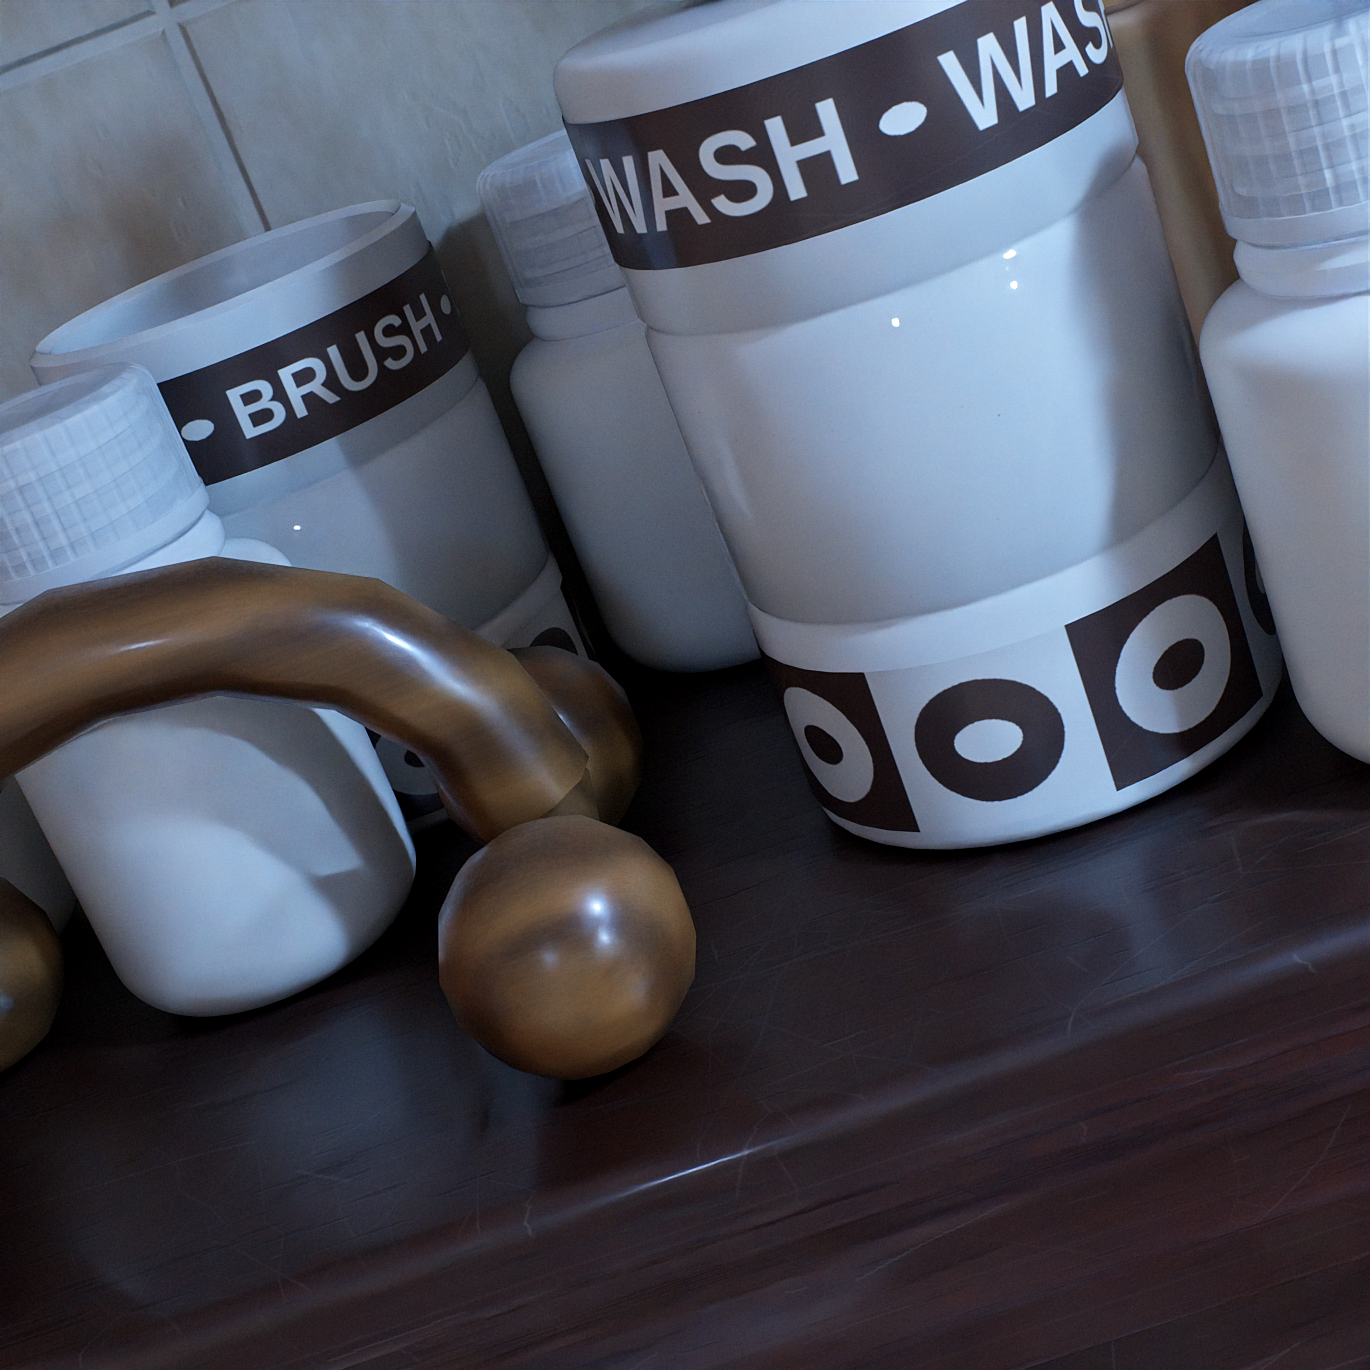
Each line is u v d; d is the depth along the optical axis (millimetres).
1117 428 314
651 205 309
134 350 382
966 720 324
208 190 448
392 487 396
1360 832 305
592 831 308
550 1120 311
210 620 322
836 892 342
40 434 342
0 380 459
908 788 334
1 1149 362
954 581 316
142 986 371
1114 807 329
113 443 349
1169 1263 344
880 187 295
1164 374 320
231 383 383
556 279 416
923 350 303
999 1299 341
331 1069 347
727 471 327
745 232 302
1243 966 287
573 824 310
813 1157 292
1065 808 328
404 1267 295
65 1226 331
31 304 454
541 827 309
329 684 327
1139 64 367
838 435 311
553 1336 330
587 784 361
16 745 325
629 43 307
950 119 294
